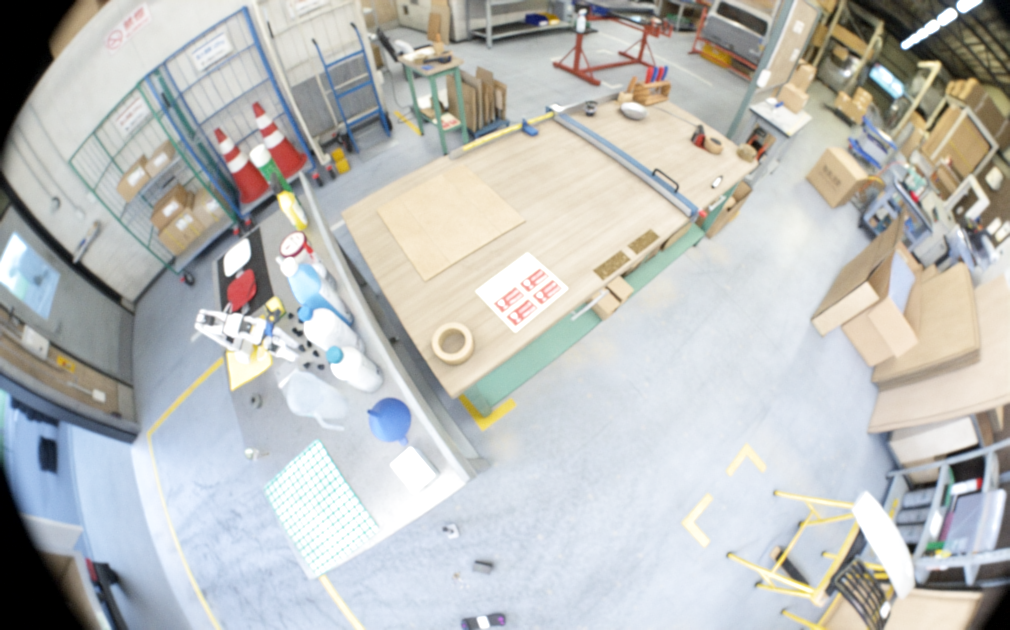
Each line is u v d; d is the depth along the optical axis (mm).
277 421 695
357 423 717
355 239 1044
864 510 693
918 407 1073
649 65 3637
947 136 1641
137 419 1227
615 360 1705
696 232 1925
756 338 1783
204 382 1484
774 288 1970
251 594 902
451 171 1203
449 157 1248
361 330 834
